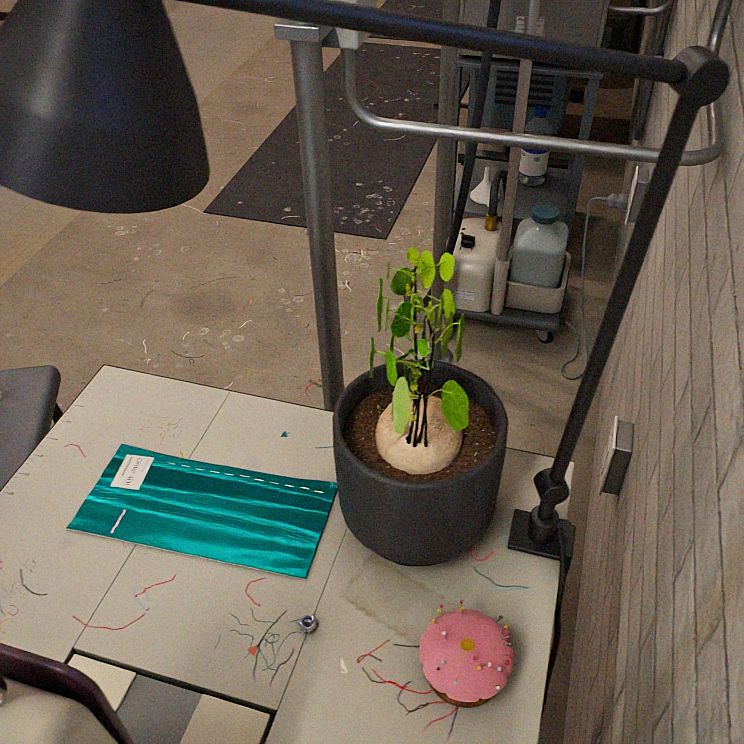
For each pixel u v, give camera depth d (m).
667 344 0.966
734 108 0.812
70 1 0.315
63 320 2.161
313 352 2.034
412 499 0.584
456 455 0.623
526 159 2.307
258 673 0.608
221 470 0.760
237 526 0.710
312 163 0.833
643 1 4.017
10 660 0.396
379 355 2.019
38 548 0.700
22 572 0.682
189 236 2.471
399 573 0.672
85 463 0.775
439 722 0.576
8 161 0.332
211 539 0.700
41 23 0.318
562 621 1.444
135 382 0.863
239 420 0.815
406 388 0.527
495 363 1.985
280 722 0.579
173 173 0.361
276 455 0.777
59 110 0.324
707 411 0.667
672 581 0.677
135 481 0.752
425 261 0.597
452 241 1.871
